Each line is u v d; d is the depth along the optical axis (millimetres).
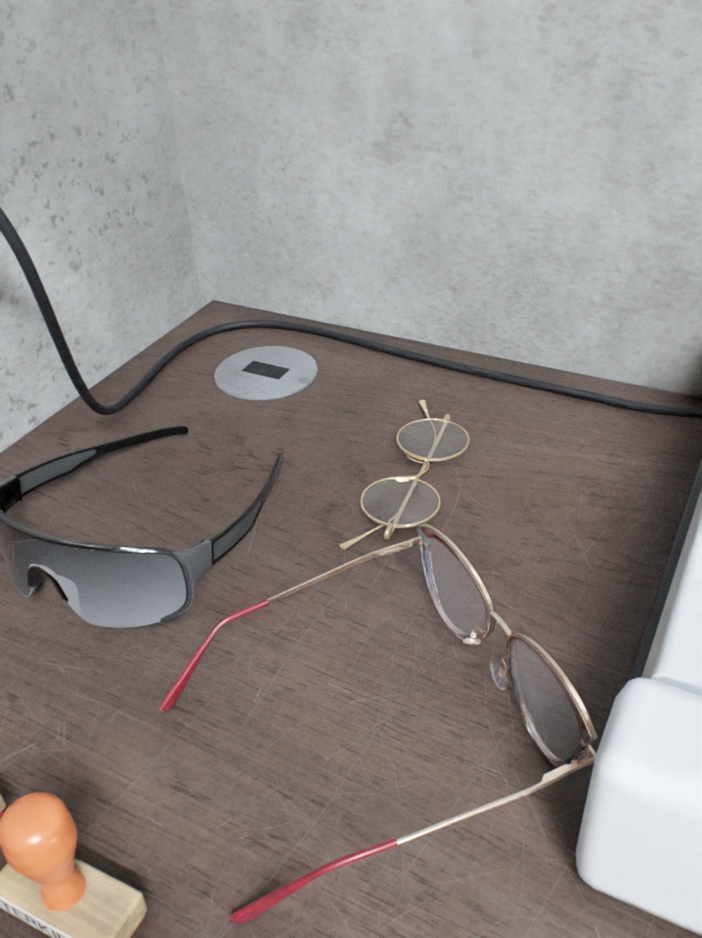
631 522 488
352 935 314
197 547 432
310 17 573
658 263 555
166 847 345
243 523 466
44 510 522
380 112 587
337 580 461
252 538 492
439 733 381
